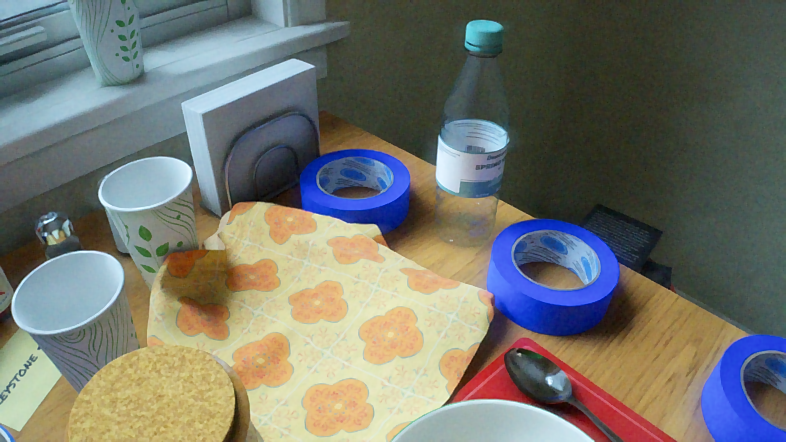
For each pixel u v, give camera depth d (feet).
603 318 1.607
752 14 3.362
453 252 1.823
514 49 3.809
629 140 4.489
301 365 1.431
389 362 1.421
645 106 4.252
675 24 3.783
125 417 0.931
